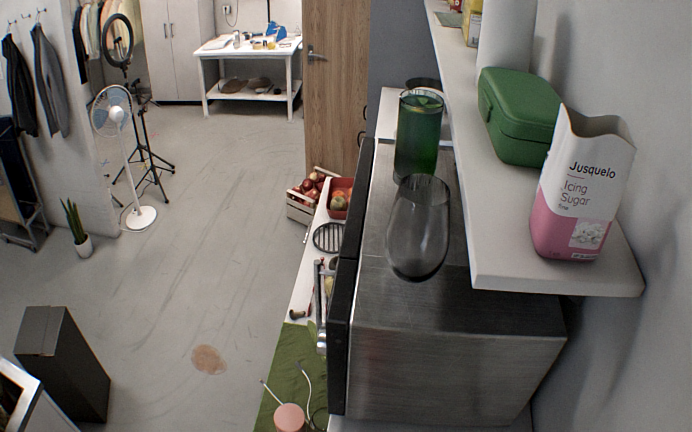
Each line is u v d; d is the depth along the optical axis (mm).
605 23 484
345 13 2602
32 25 1877
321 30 2696
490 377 546
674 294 310
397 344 525
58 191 2680
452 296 546
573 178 349
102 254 2705
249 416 1882
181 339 2213
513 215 468
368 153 826
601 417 414
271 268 2676
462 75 821
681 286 298
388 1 1617
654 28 346
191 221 3017
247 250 2798
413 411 626
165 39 4110
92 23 3914
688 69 285
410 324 512
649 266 371
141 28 4257
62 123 2144
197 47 4134
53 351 1369
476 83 765
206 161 3660
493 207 479
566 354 576
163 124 4268
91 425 1695
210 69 4459
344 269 588
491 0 651
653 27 348
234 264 2693
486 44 702
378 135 1451
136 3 4032
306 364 1295
